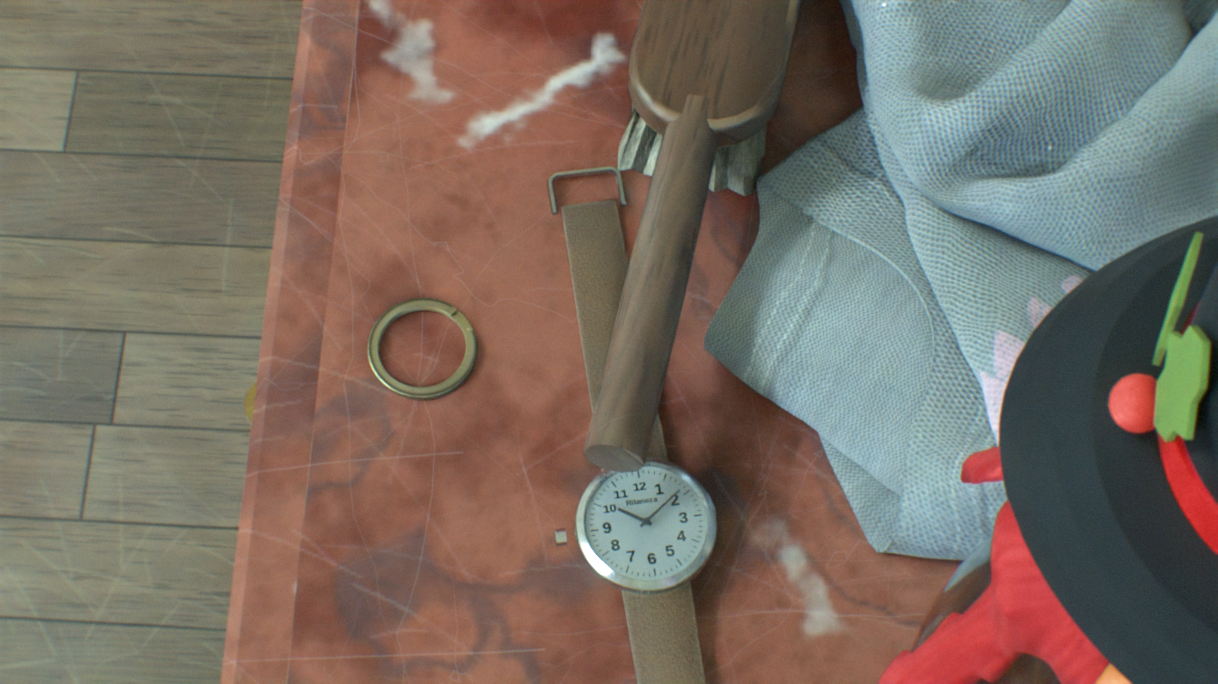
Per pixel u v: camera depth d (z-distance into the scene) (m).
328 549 0.606
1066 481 0.369
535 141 0.665
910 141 0.630
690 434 0.624
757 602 0.603
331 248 0.647
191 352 1.597
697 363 0.634
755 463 0.621
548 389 0.629
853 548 0.611
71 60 1.703
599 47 0.680
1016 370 0.396
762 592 0.604
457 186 0.657
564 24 0.683
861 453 0.610
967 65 0.652
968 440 0.601
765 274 0.633
